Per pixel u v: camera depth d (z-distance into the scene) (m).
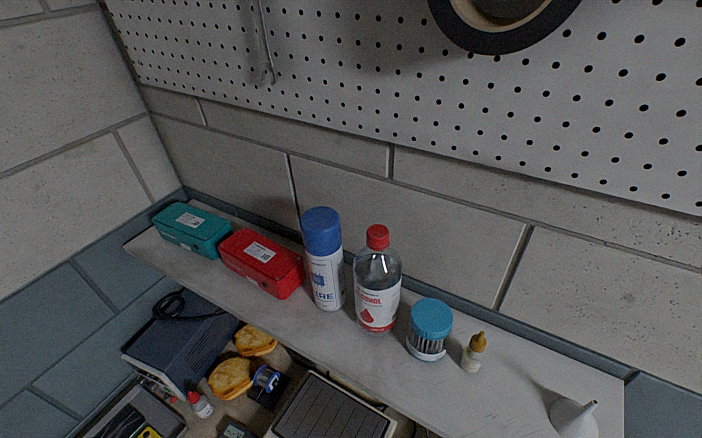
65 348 0.746
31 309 0.665
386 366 0.534
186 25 0.501
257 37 0.448
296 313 0.613
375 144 0.483
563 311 0.489
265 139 0.600
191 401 0.789
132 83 0.695
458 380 0.513
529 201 0.415
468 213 0.471
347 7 0.364
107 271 0.773
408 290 0.641
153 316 0.889
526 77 0.318
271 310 0.620
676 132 0.286
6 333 0.642
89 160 0.671
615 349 0.482
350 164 0.531
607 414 0.471
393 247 0.597
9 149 0.564
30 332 0.676
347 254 0.684
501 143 0.367
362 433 0.737
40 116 0.586
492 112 0.352
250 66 0.485
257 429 0.825
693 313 0.394
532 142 0.350
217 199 0.835
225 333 0.965
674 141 0.290
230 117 0.613
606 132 0.311
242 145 0.644
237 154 0.670
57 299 0.700
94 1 0.600
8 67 0.533
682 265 0.372
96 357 0.815
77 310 0.743
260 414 0.850
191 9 0.478
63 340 0.737
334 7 0.372
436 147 0.410
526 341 0.556
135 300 0.862
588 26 0.274
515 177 0.406
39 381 0.720
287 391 0.889
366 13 0.358
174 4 0.489
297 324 0.596
